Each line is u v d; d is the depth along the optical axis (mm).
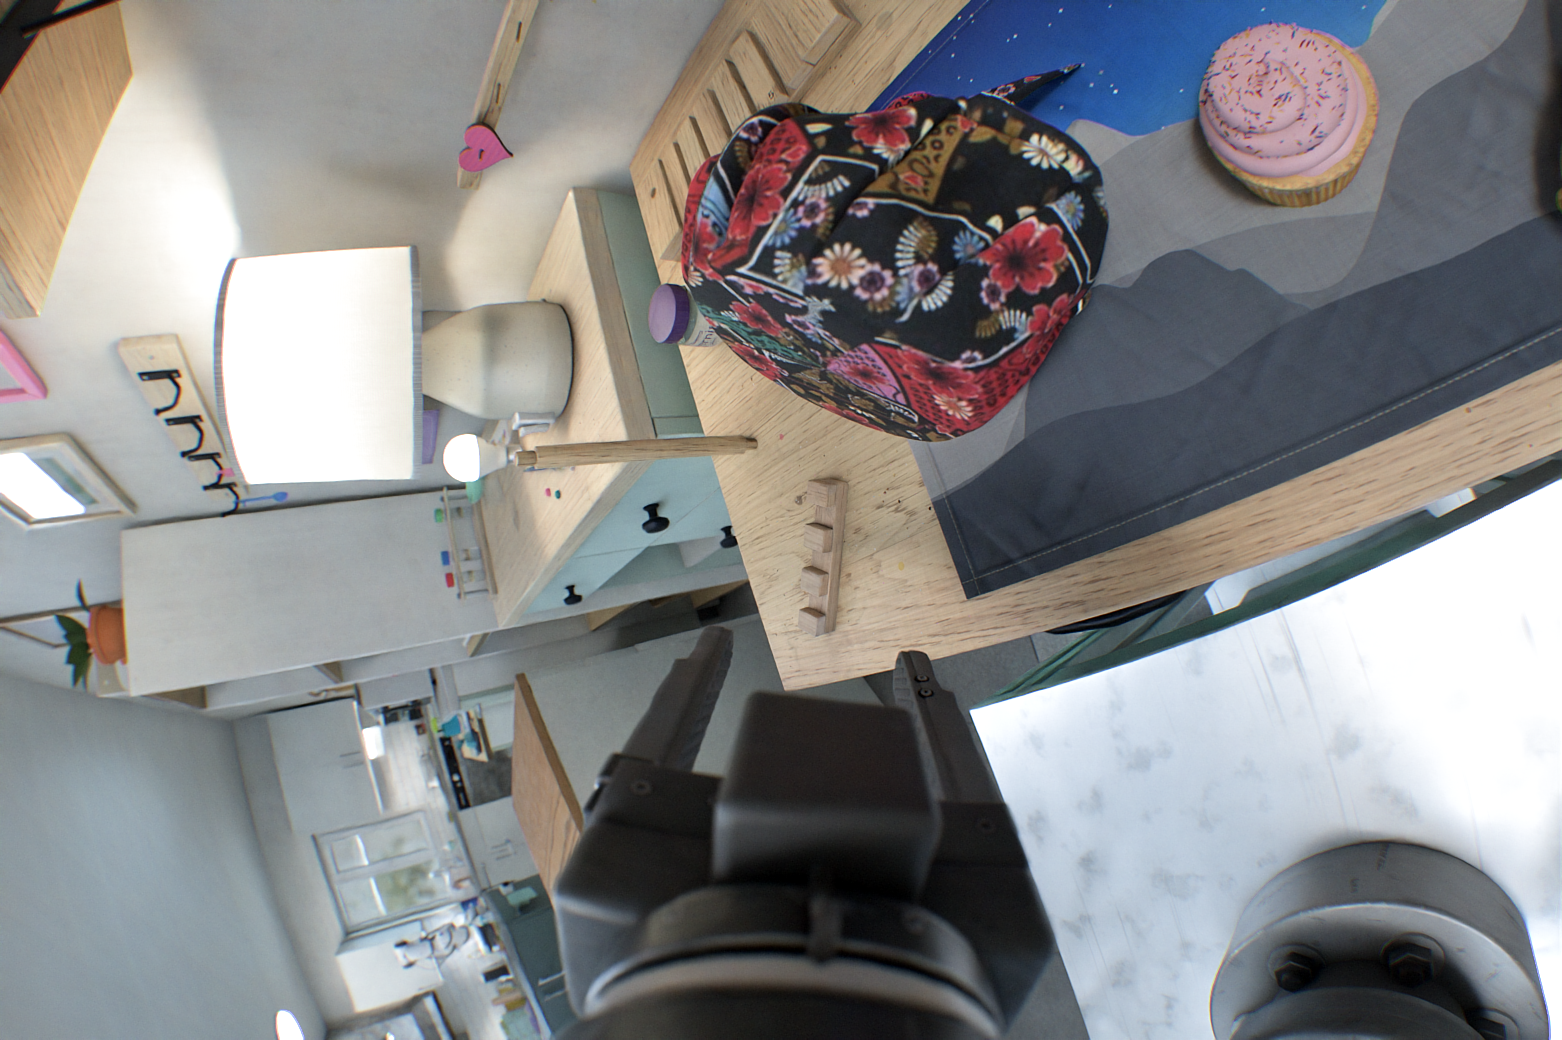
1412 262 125
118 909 1219
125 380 471
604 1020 50
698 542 1274
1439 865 136
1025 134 152
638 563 1273
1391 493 145
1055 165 151
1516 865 116
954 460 294
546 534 703
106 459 561
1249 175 142
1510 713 126
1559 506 111
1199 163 176
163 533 757
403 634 996
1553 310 91
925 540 317
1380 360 141
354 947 3135
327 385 380
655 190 465
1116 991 268
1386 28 106
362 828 3773
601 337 503
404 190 469
